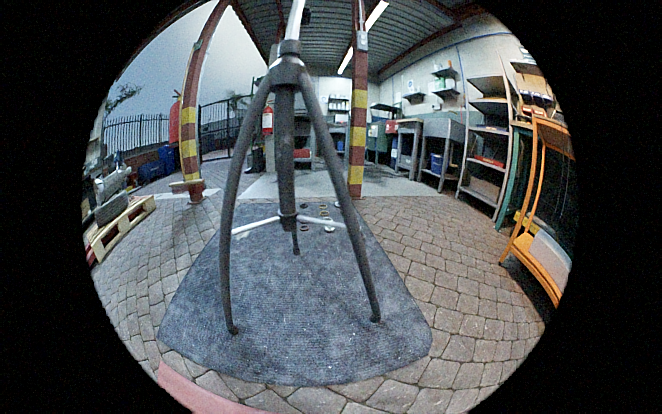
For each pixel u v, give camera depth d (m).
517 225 0.354
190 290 0.348
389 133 2.774
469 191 1.188
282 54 0.174
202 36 0.418
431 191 1.604
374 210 1.072
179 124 0.721
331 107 3.784
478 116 1.150
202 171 2.566
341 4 0.877
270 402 0.108
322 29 1.618
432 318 0.327
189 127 0.826
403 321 0.338
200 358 0.148
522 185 0.676
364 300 0.427
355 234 0.263
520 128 0.385
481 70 0.738
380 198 1.301
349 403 0.126
